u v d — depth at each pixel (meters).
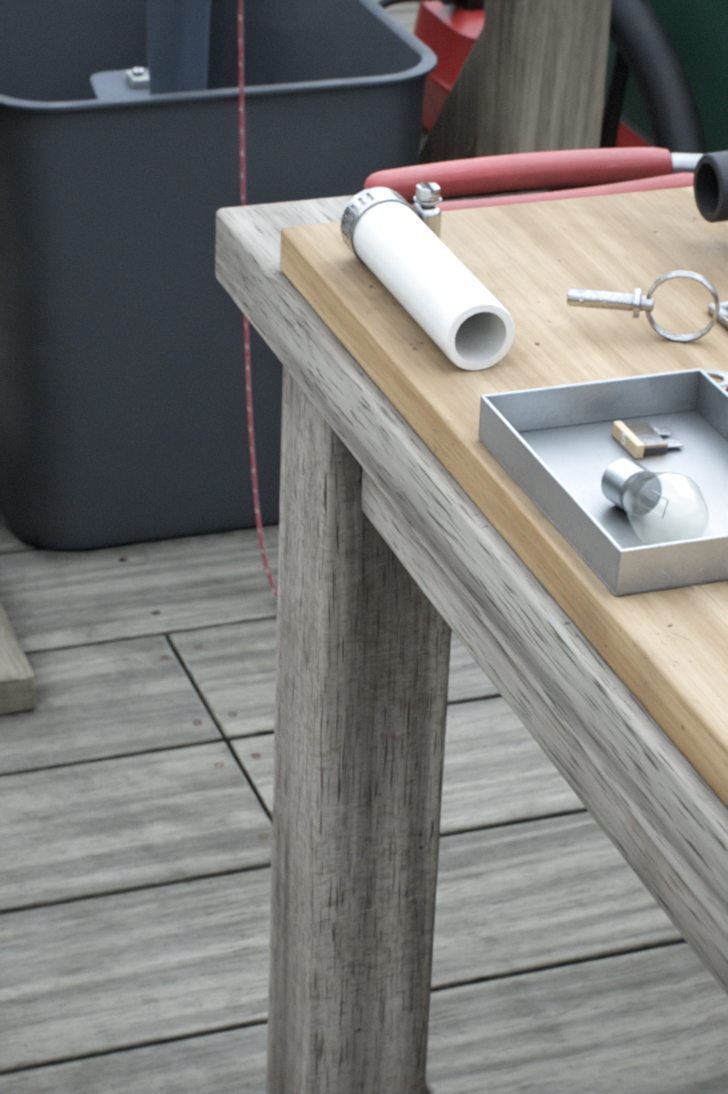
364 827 1.197
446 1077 1.991
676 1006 2.073
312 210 1.135
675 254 1.059
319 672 1.152
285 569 1.177
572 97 2.499
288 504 1.160
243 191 2.417
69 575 2.621
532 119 2.496
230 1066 1.992
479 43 2.612
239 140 2.495
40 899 2.162
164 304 2.553
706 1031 2.048
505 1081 1.989
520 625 0.870
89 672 2.466
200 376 2.605
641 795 0.797
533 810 2.297
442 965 2.107
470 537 0.902
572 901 2.186
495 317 0.962
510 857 2.236
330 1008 1.238
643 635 0.802
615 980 2.098
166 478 2.649
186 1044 2.012
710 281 1.037
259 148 2.506
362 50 2.720
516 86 2.477
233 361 2.609
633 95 2.870
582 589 0.831
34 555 2.653
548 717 0.953
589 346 0.980
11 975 2.077
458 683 2.472
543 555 0.857
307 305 1.049
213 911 2.157
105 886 2.181
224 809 2.282
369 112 2.526
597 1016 2.059
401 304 0.993
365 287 1.020
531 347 0.978
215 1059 1.999
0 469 2.686
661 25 2.624
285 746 1.213
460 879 2.207
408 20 4.160
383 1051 1.261
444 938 2.137
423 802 1.201
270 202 2.538
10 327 2.549
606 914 2.172
